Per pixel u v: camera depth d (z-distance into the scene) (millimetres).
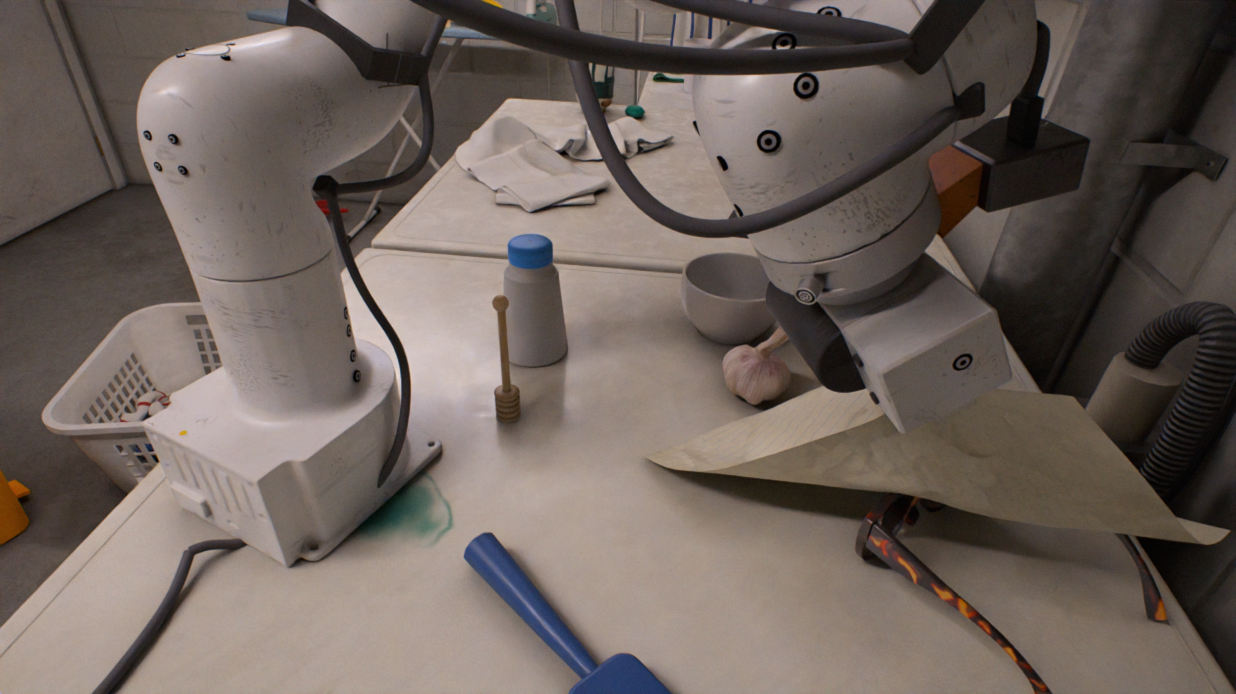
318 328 414
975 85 238
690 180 1024
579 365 626
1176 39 589
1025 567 451
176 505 476
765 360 572
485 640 398
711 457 514
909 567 393
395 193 3376
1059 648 403
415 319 683
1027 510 395
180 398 450
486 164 1014
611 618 412
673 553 453
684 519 477
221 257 369
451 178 1005
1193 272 636
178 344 2086
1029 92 276
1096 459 338
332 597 419
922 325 277
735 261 692
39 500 1758
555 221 888
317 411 436
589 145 1128
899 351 275
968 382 284
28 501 1755
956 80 237
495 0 2830
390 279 749
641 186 242
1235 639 551
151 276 2736
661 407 579
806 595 429
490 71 2993
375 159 3290
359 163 3312
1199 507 601
